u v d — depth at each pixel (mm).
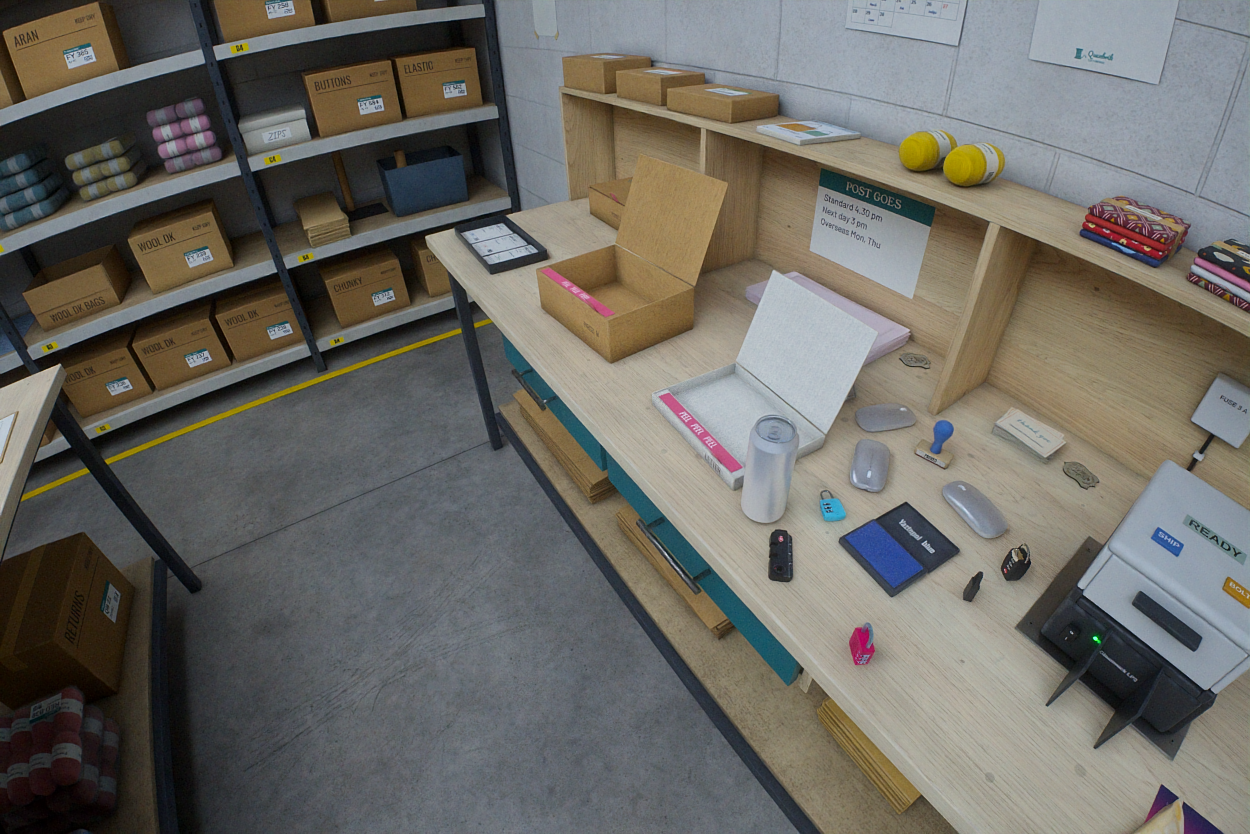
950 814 500
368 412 2445
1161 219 630
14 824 802
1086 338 852
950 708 574
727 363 1110
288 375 2692
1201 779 467
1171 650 483
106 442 2291
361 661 1529
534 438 1998
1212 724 511
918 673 610
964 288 1021
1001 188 837
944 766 525
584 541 1664
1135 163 700
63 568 1166
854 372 853
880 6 937
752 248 1485
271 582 1731
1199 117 600
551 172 2427
